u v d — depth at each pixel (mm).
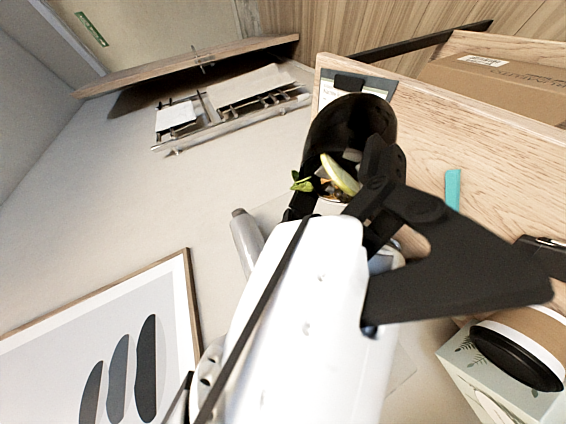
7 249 534
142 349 330
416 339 308
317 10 963
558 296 161
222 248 461
